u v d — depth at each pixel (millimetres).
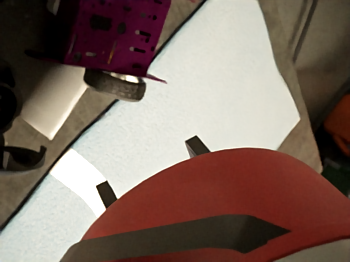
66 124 600
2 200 583
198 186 128
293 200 120
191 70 702
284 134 944
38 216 622
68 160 618
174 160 758
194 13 663
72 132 611
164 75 669
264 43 787
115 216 133
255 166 132
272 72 834
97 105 620
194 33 674
